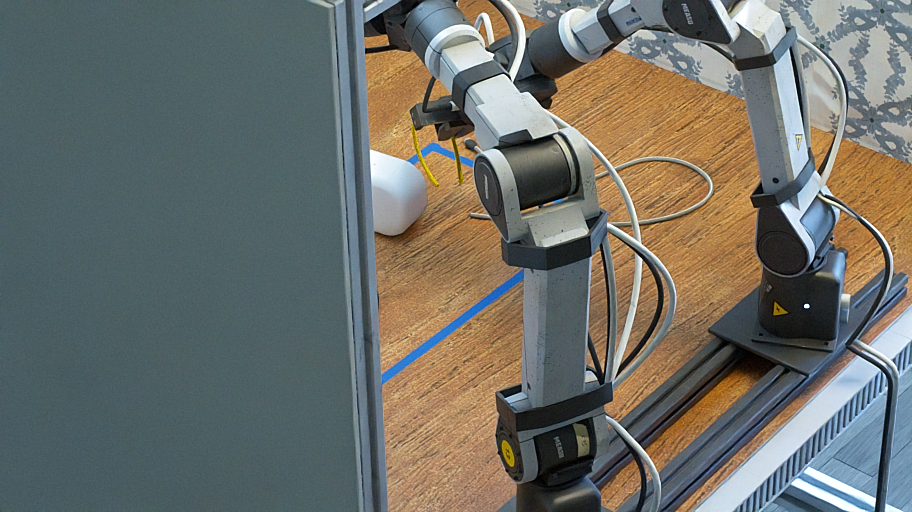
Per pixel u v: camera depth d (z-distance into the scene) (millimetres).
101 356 2067
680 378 2558
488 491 2463
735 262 2774
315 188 1760
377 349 1860
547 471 2268
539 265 2120
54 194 1992
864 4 2858
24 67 1930
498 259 2787
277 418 1937
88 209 1969
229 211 1843
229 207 1841
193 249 1899
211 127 1807
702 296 2722
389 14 2272
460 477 2481
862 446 3657
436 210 2869
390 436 2536
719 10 2396
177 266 1925
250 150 1789
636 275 2293
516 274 2762
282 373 1902
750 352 2629
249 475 2005
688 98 3059
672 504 2424
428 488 2468
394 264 2783
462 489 2466
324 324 1834
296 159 1758
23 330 2131
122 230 1952
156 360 2013
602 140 2985
